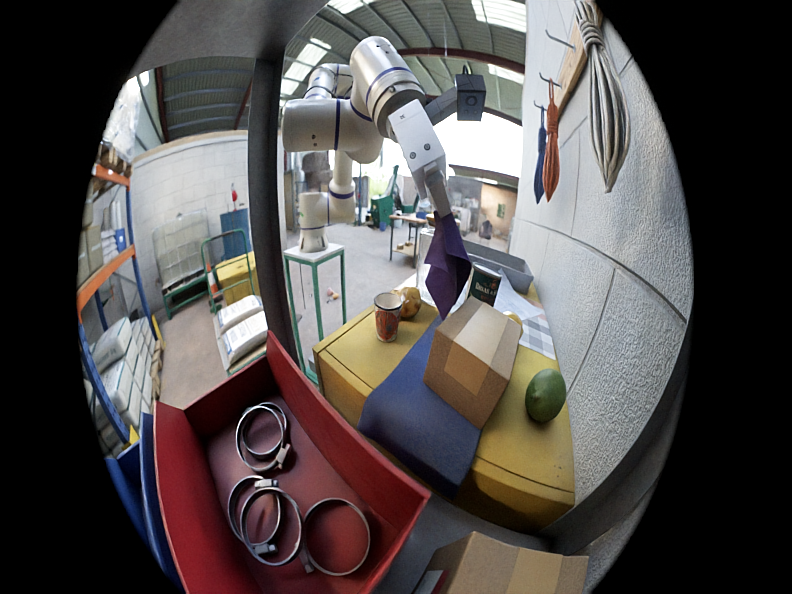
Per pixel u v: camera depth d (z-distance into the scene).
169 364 1.113
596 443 0.088
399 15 3.320
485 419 0.177
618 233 0.111
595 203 0.179
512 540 0.097
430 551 0.112
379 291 3.023
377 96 0.214
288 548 0.096
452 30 3.358
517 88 4.552
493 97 6.399
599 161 0.090
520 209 1.478
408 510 0.096
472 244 0.823
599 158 0.088
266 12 0.060
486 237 6.842
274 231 0.231
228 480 0.126
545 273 0.499
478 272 0.322
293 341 0.286
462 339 0.198
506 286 0.560
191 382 1.109
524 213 1.187
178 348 1.353
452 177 10.053
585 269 0.221
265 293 0.251
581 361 0.186
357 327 0.352
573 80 0.146
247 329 1.317
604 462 0.060
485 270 0.341
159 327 1.472
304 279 3.234
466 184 9.676
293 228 6.697
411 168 0.206
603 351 0.129
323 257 1.015
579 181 0.245
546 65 0.330
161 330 1.446
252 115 0.157
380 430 0.208
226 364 1.130
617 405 0.073
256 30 0.076
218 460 0.139
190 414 0.130
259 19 0.064
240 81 4.476
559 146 0.368
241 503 0.113
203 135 1.862
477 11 2.110
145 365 0.702
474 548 0.061
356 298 2.789
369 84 0.218
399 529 0.127
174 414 0.094
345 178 0.918
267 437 0.193
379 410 0.213
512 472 0.140
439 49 4.487
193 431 0.127
